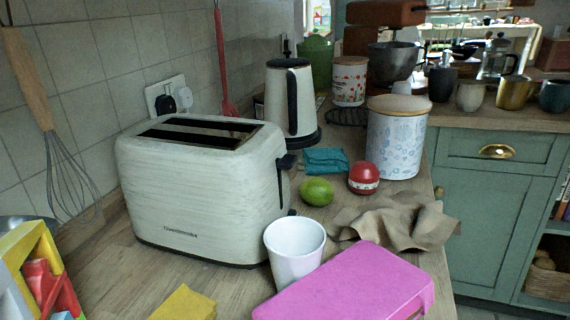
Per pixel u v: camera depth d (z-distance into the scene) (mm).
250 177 434
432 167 1185
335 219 597
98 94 586
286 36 1568
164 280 493
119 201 650
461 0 8842
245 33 1149
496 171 1128
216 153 436
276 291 464
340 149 834
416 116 646
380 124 674
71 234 554
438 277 474
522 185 1116
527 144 1063
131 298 466
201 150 447
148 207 509
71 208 557
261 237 477
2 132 446
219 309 442
